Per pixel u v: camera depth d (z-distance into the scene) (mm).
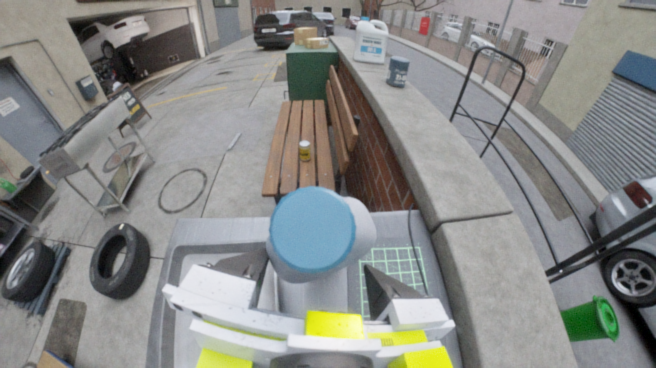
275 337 84
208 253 335
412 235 394
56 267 737
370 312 143
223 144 1965
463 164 464
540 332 184
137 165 1514
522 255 291
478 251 304
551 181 1944
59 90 1218
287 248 83
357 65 1011
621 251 738
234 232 381
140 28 3447
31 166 906
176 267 296
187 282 88
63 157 622
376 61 1056
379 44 965
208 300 83
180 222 385
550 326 185
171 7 3508
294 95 1883
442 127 584
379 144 764
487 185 419
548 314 201
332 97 1287
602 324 404
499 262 286
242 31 9855
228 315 80
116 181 1360
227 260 124
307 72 1698
